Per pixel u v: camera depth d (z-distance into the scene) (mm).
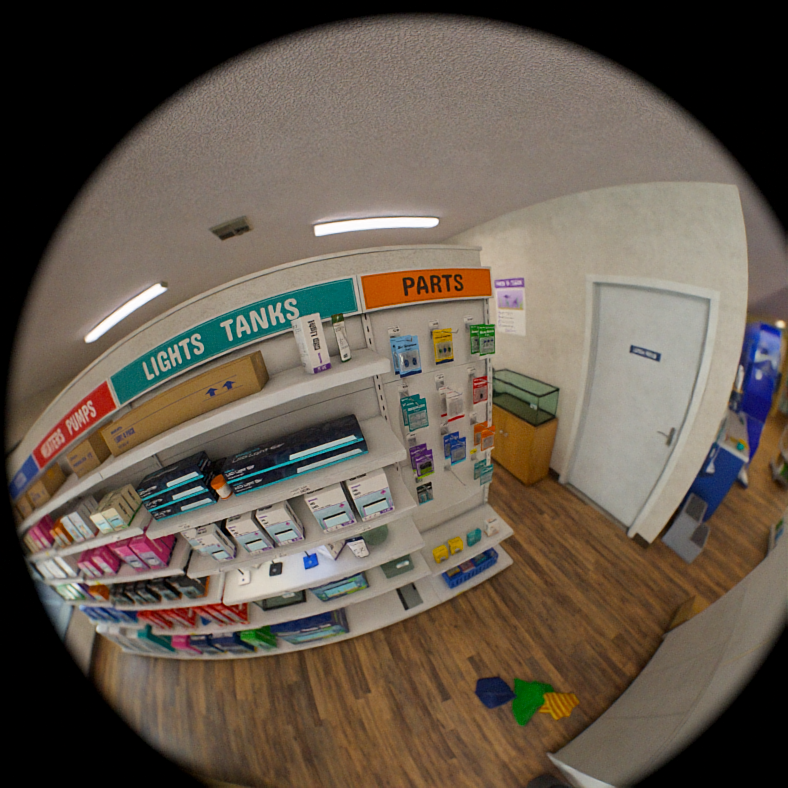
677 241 579
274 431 902
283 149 456
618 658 744
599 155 470
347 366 657
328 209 1236
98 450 364
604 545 1548
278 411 878
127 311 947
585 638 973
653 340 1084
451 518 1631
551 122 355
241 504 635
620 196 726
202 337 588
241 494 674
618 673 653
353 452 792
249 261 1727
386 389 1038
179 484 557
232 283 618
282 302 674
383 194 1181
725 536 959
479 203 1446
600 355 1557
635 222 758
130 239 367
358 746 551
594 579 1329
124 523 428
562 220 1234
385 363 653
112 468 356
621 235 902
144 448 414
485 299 1017
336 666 1059
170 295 1420
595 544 1587
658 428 1223
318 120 350
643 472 1408
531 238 1590
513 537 1872
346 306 774
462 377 1170
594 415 1791
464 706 788
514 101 284
